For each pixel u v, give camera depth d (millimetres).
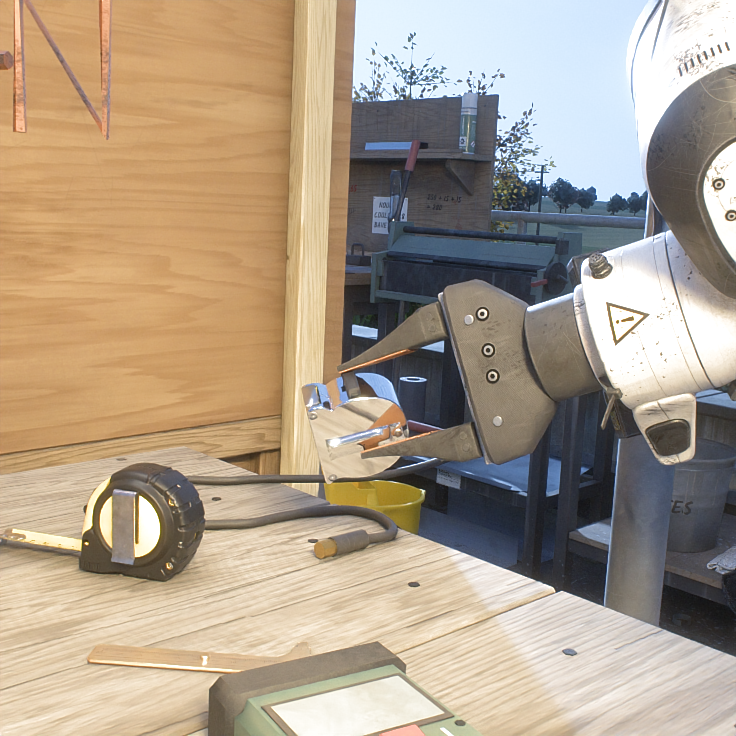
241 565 650
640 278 506
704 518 2572
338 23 1112
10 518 720
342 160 1148
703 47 446
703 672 528
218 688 423
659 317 498
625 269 514
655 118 446
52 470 847
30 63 884
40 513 734
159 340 1019
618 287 510
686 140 429
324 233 1111
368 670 444
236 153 1047
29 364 927
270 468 1166
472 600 610
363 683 430
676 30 483
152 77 967
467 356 569
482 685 502
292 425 1130
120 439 1008
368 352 607
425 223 3920
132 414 1011
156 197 990
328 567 653
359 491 2719
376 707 410
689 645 560
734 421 3117
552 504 2917
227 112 1031
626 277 511
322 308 1126
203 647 530
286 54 1071
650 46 504
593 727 466
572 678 514
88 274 953
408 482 3909
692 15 483
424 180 3905
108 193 954
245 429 1114
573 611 600
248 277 1083
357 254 4049
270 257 1099
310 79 1064
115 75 940
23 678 488
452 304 574
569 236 2769
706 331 492
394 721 400
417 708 411
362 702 414
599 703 489
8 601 577
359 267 3541
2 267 895
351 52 1132
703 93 424
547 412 558
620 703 490
